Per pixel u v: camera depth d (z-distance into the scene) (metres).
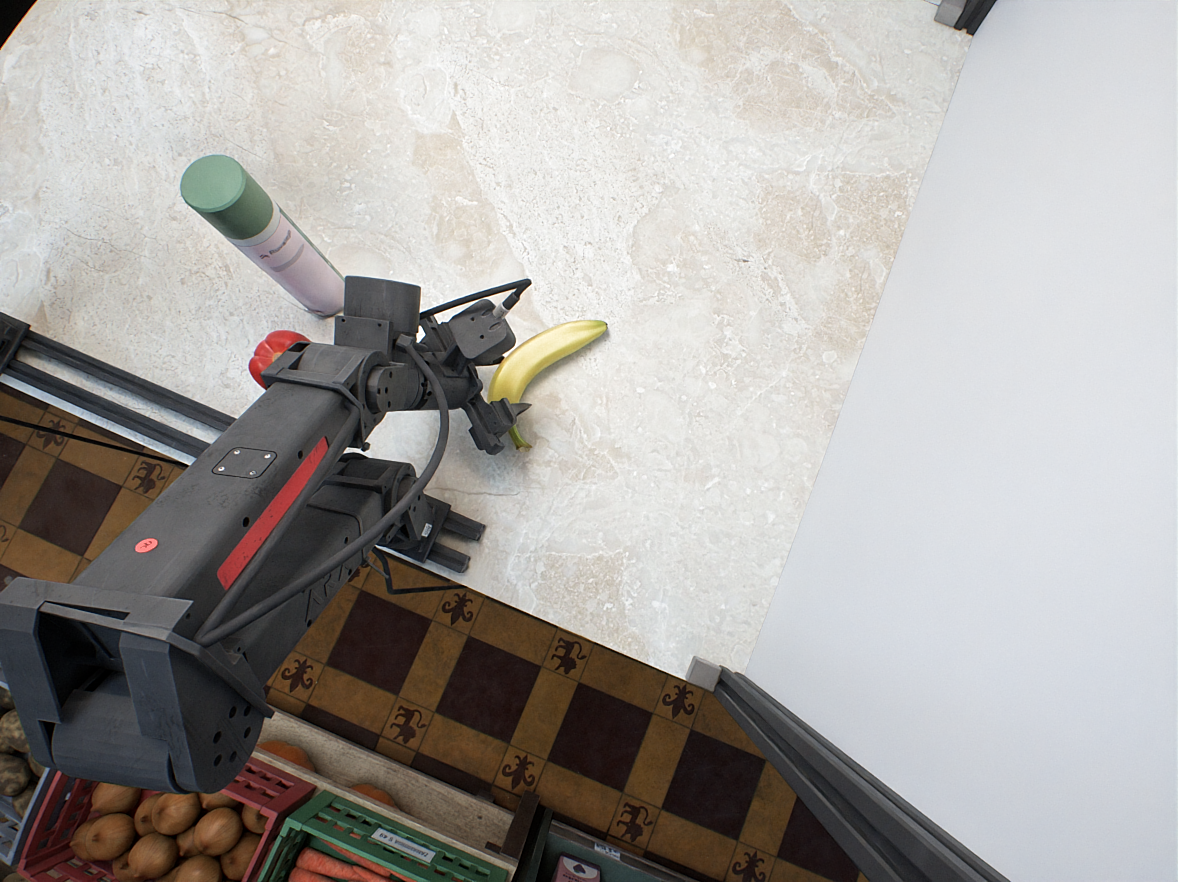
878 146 0.768
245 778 1.011
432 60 0.777
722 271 0.731
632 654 0.647
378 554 0.614
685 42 0.790
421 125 0.759
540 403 0.695
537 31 0.788
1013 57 0.589
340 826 1.038
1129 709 0.191
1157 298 0.255
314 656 1.453
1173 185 0.273
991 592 0.287
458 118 0.762
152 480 1.522
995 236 0.456
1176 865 0.156
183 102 0.758
